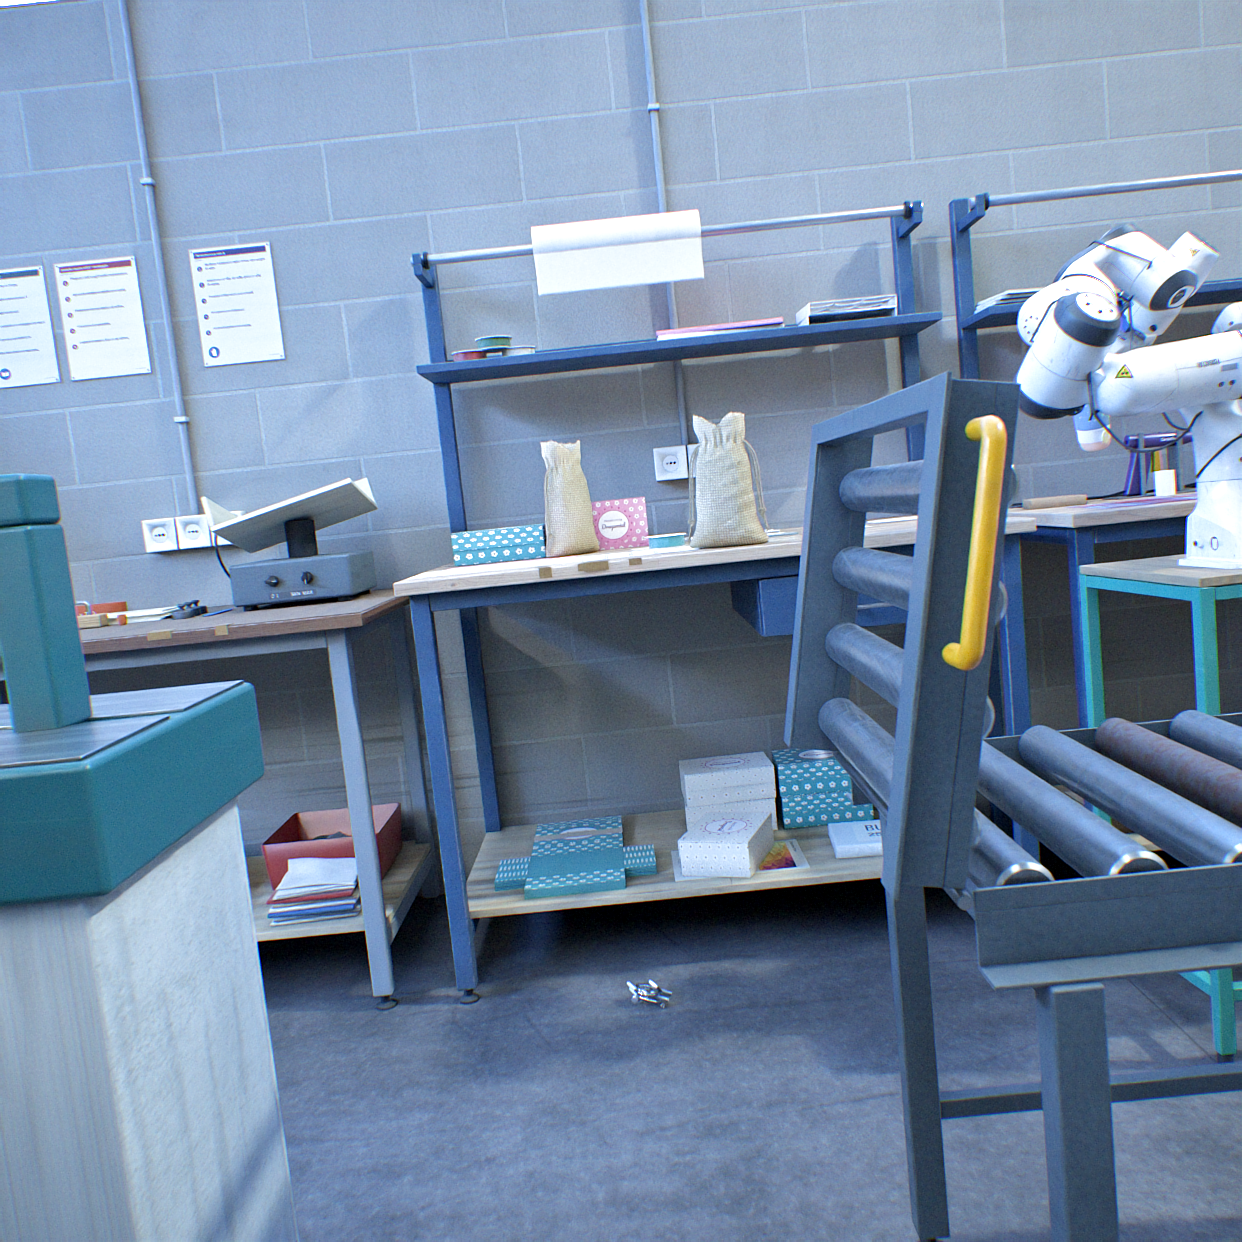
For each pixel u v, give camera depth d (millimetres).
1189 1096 1750
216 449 2928
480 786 2957
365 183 2857
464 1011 2316
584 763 3019
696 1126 1807
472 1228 1607
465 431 2924
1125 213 2868
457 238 2872
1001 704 2933
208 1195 1131
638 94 2835
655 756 3017
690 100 2836
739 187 2859
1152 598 2973
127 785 982
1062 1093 839
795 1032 2084
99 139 2844
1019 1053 1929
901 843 825
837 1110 1812
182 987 1120
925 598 806
